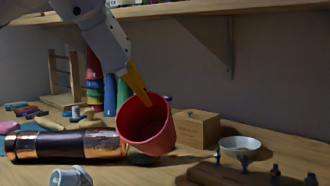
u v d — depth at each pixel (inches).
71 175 23.81
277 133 30.78
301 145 29.21
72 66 49.53
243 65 33.14
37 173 28.34
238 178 24.08
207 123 32.21
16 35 55.56
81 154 29.32
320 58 27.43
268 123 32.13
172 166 28.79
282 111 30.80
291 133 30.29
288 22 28.94
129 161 30.19
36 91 59.11
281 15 29.31
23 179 27.29
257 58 31.83
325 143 27.61
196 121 32.09
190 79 38.94
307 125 29.23
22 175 28.05
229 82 34.79
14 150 30.05
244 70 33.15
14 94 56.60
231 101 35.01
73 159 30.14
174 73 40.81
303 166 27.87
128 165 29.32
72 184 23.64
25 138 29.96
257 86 32.35
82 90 57.90
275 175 22.79
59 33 52.40
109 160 30.58
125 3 32.03
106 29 20.22
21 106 51.73
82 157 29.55
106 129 29.81
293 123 30.19
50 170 28.85
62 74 62.02
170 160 30.08
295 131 30.17
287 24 29.04
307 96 28.79
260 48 31.41
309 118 28.99
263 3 18.87
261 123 32.72
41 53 58.82
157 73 43.21
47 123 39.89
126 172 27.92
